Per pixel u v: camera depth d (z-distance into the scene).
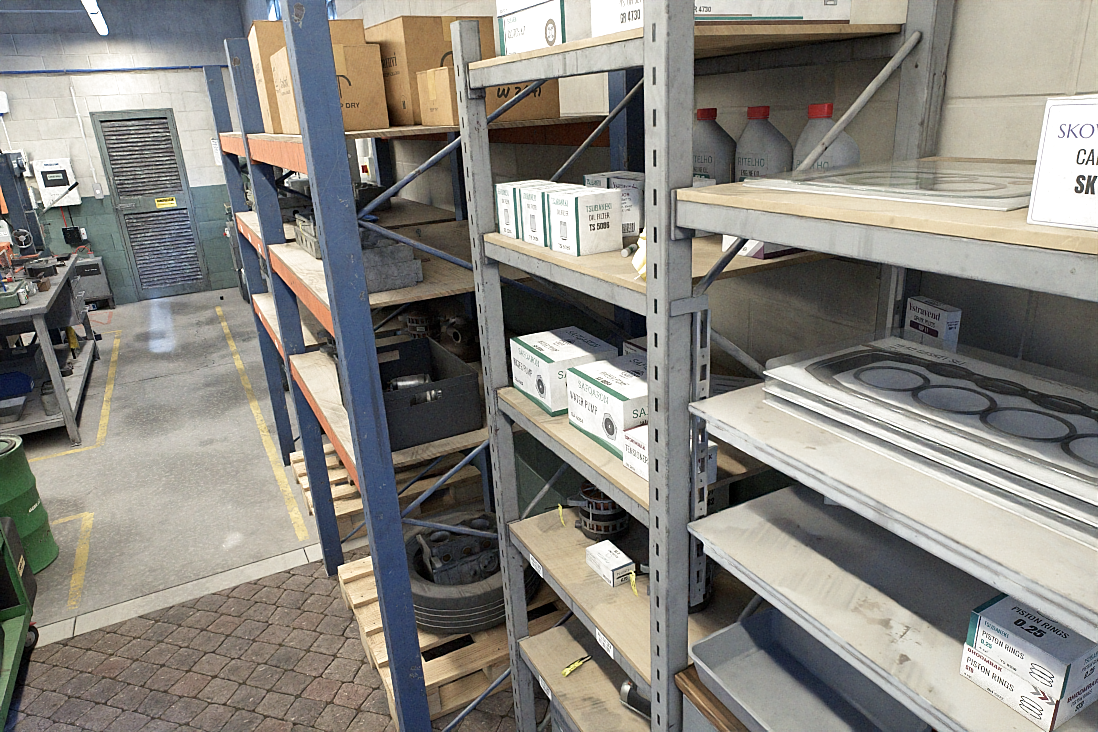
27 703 2.488
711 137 1.442
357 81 1.782
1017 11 1.023
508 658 2.389
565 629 1.948
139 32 7.560
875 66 1.237
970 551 0.680
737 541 1.053
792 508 1.128
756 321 1.631
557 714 1.936
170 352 6.295
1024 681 0.727
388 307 3.206
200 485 3.926
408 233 2.654
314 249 2.235
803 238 0.759
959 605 0.897
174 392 5.334
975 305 1.167
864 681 1.102
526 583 2.534
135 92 7.685
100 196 7.765
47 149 7.473
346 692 2.450
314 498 2.938
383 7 3.514
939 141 1.165
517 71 1.253
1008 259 0.575
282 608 2.892
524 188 1.397
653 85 0.914
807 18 1.072
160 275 8.277
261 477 3.972
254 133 2.470
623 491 1.228
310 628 2.769
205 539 3.409
